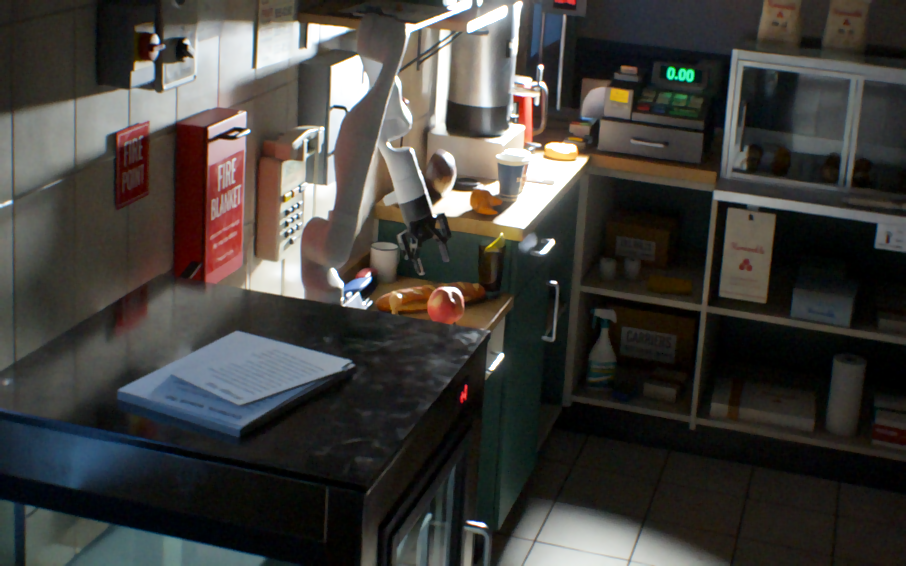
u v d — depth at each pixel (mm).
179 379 2163
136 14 2678
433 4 3880
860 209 4935
